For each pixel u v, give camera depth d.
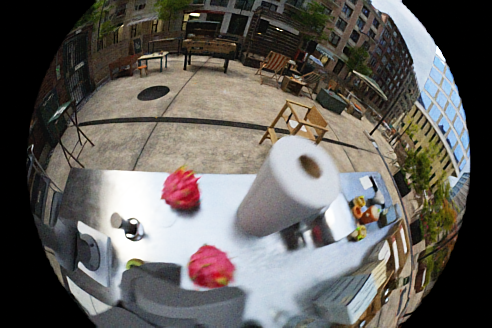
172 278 0.112
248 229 0.307
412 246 1.406
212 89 2.582
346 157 2.455
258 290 0.240
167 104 1.949
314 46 3.642
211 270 0.184
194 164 1.441
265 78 3.972
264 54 5.050
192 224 0.304
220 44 2.677
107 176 0.282
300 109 3.111
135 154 1.276
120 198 0.268
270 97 3.025
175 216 0.302
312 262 0.309
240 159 1.654
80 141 0.927
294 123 1.470
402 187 2.566
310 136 1.414
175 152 1.460
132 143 1.342
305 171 0.228
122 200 0.268
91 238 0.148
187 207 0.296
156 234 0.259
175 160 1.400
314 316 0.191
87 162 0.936
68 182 0.182
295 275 0.278
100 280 0.098
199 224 0.310
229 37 4.212
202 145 1.627
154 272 0.083
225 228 0.322
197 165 1.444
